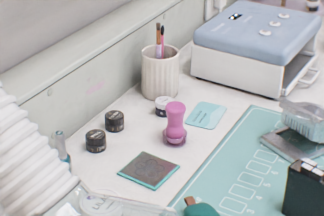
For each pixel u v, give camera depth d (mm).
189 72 1129
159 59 984
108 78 984
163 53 1048
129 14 1068
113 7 1092
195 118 971
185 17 1205
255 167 848
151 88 1015
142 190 802
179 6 1165
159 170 836
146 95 1030
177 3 1152
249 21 1093
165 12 1116
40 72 854
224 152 883
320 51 1218
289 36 1029
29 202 359
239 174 833
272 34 1037
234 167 848
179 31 1196
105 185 812
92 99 955
